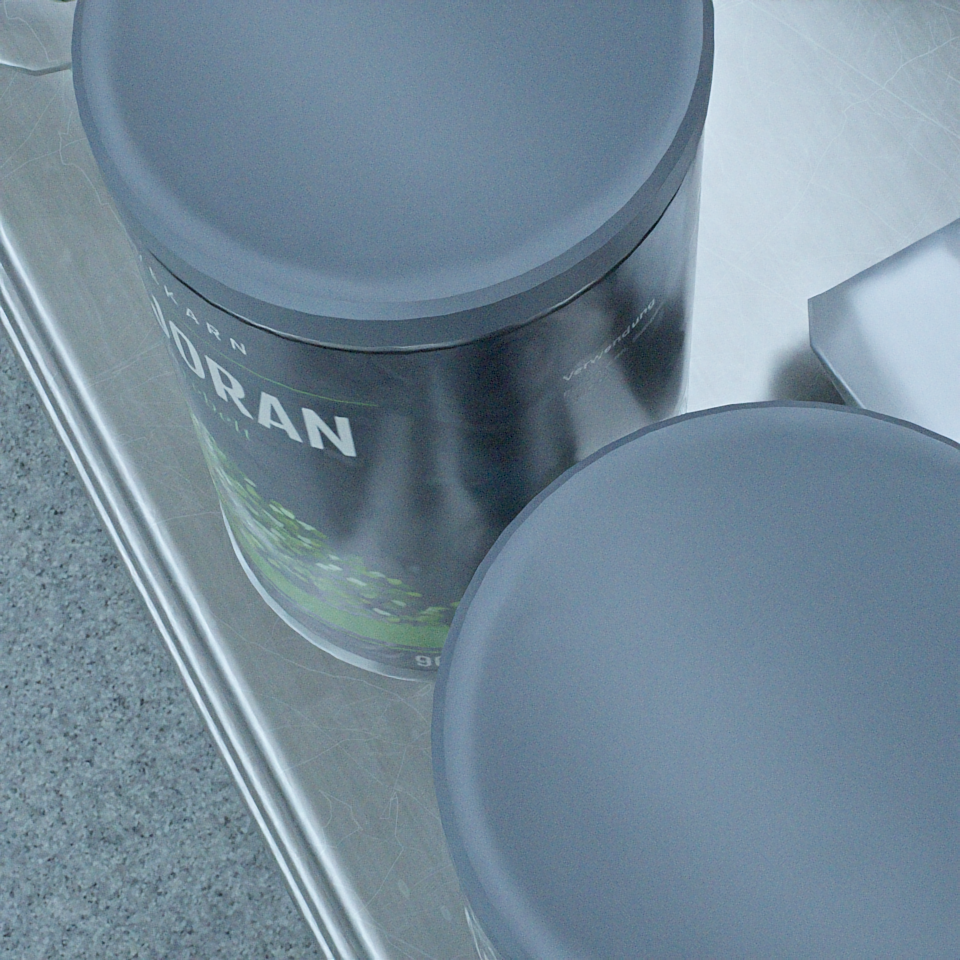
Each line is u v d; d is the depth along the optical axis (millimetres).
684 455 416
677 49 443
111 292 640
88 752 1372
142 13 452
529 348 451
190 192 439
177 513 618
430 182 437
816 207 640
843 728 400
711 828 395
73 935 1337
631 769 399
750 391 623
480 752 400
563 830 396
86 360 633
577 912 391
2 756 1374
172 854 1350
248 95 445
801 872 392
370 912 581
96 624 1398
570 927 391
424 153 440
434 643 576
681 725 401
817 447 416
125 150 441
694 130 440
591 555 412
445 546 523
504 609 408
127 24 451
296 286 430
